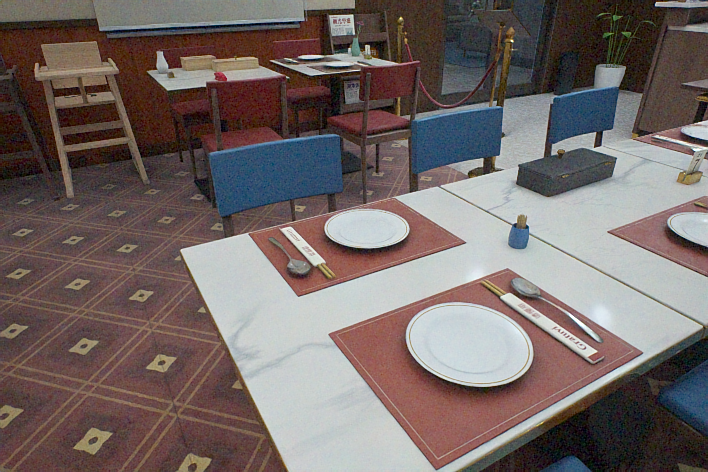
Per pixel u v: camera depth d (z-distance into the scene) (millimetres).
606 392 683
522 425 610
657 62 3829
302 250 987
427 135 1659
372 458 570
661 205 1192
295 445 586
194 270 942
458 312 786
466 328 761
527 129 4462
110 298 2138
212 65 3047
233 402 1606
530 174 1269
